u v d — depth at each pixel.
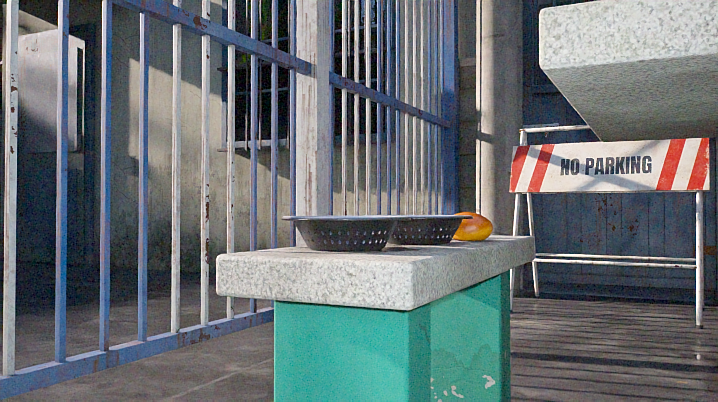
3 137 5.896
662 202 3.473
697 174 2.738
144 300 1.568
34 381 1.277
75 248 5.342
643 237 3.505
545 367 1.937
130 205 5.163
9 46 1.252
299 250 0.964
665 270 3.453
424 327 0.908
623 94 0.838
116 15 5.271
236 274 0.864
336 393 0.893
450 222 1.108
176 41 1.685
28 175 5.625
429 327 0.927
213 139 4.793
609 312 2.975
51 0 5.633
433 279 0.823
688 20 0.624
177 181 1.679
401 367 0.850
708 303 3.264
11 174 1.248
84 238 5.324
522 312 2.973
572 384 1.749
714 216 3.343
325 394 0.901
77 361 1.372
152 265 5.045
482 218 1.244
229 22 1.905
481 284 1.369
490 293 1.360
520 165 3.151
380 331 0.865
